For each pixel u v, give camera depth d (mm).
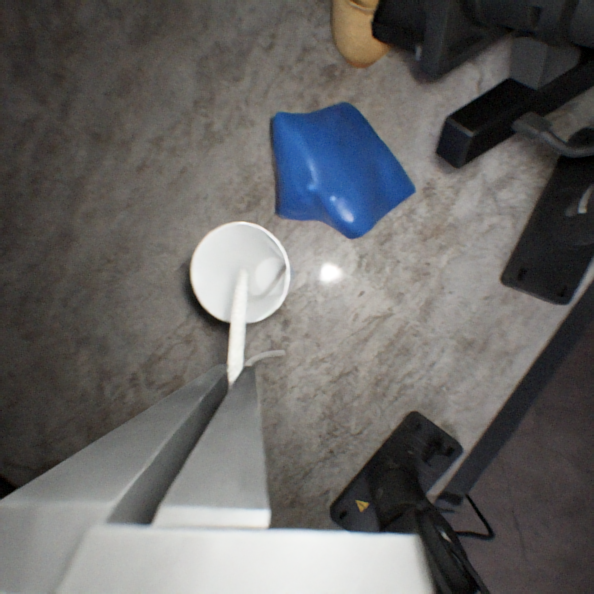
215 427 68
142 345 349
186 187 327
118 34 327
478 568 1052
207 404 93
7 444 388
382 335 307
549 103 165
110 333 354
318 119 238
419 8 173
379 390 311
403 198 279
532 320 285
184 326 339
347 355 313
